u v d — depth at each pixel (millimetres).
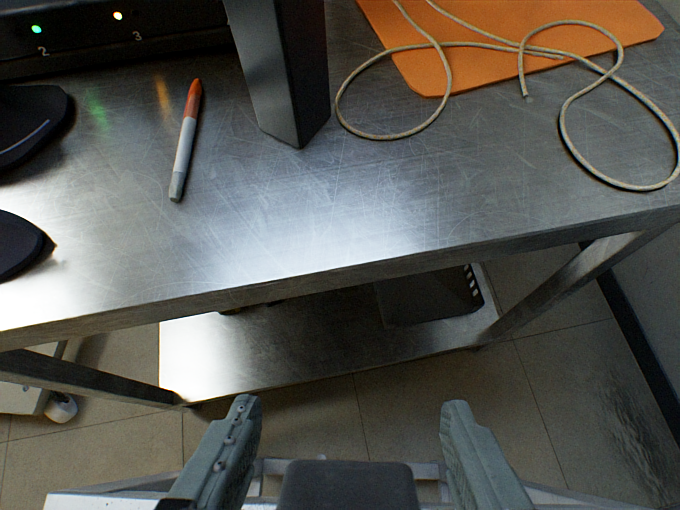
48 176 341
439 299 1016
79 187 336
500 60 392
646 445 1039
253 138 356
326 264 300
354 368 947
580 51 397
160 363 958
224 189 332
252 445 176
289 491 86
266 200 327
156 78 393
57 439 1067
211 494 125
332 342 976
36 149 351
